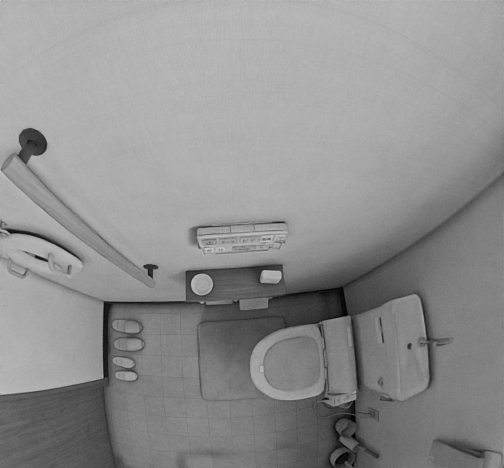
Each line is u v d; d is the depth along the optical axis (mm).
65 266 570
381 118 239
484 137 196
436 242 630
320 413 1221
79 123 216
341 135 282
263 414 1243
